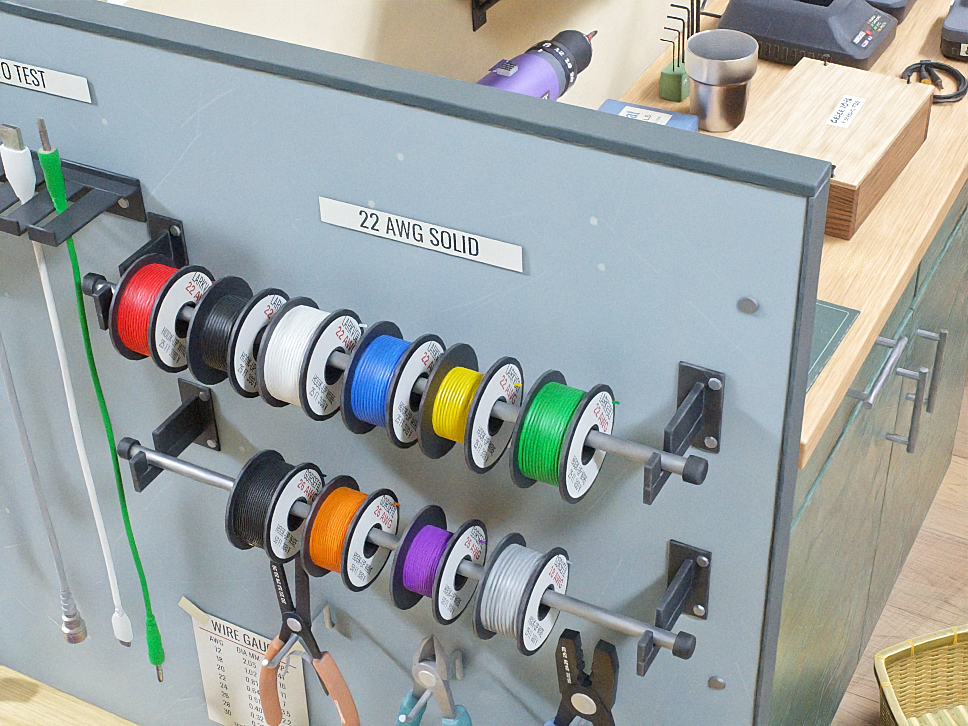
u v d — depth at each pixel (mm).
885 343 1653
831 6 1934
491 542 864
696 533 787
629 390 756
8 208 904
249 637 1027
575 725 918
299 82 748
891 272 1595
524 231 733
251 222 816
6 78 842
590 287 733
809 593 1724
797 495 1540
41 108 844
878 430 1841
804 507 1579
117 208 856
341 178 769
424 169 741
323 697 1027
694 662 840
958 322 2188
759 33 1946
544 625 807
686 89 1889
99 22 787
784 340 697
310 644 937
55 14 797
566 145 695
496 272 755
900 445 2018
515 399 757
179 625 1062
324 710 1035
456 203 743
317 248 803
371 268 793
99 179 846
